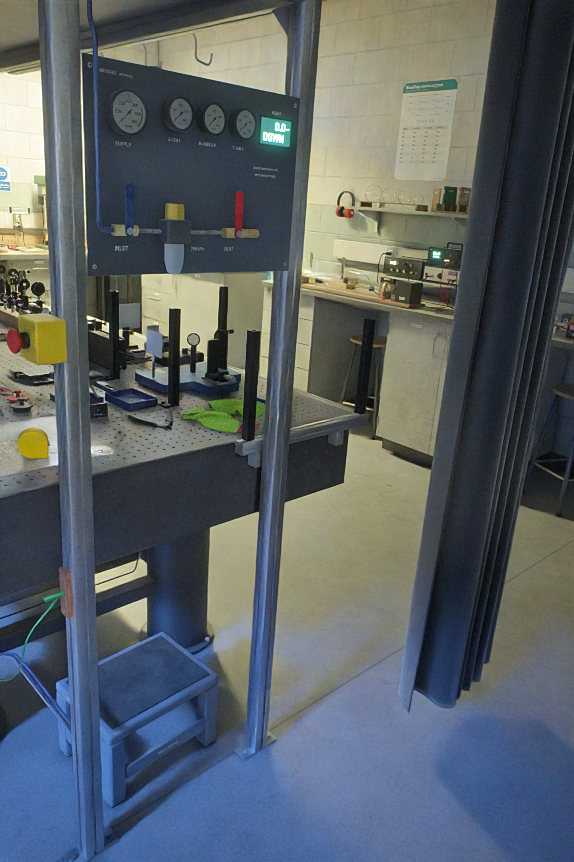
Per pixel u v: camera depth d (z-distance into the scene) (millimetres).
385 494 3565
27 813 1616
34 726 1878
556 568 2934
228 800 1692
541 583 2805
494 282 1568
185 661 1837
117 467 1375
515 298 1538
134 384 1967
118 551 1438
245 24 5354
